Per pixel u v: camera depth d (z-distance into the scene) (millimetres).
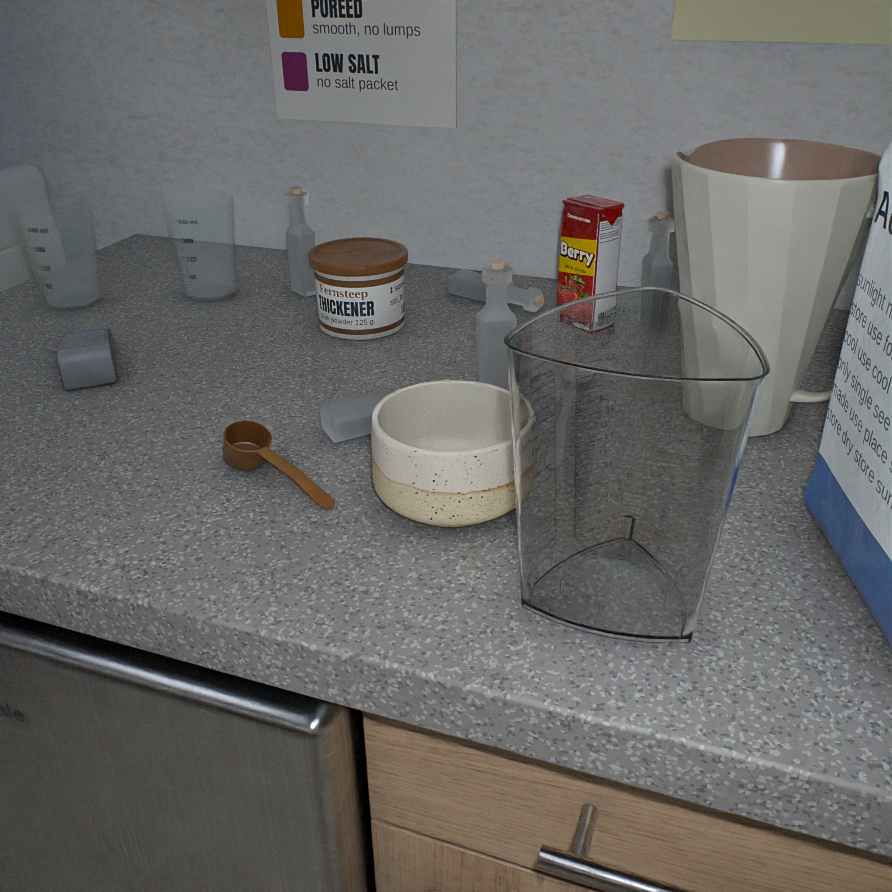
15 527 554
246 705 510
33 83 1085
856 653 449
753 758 393
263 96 988
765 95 816
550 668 442
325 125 979
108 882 667
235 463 603
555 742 429
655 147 870
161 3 978
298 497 582
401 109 937
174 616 486
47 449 641
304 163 1009
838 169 619
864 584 466
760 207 541
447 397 601
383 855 595
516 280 956
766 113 822
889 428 436
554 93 879
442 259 1006
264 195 1047
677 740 403
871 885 456
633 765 419
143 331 837
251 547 534
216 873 604
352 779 552
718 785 406
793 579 502
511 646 456
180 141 1052
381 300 799
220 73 993
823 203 533
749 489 585
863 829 388
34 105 1099
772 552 525
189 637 490
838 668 440
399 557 524
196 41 985
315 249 819
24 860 700
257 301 906
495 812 533
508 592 494
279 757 515
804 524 550
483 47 882
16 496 586
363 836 590
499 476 526
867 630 464
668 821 485
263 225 1067
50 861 684
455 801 541
